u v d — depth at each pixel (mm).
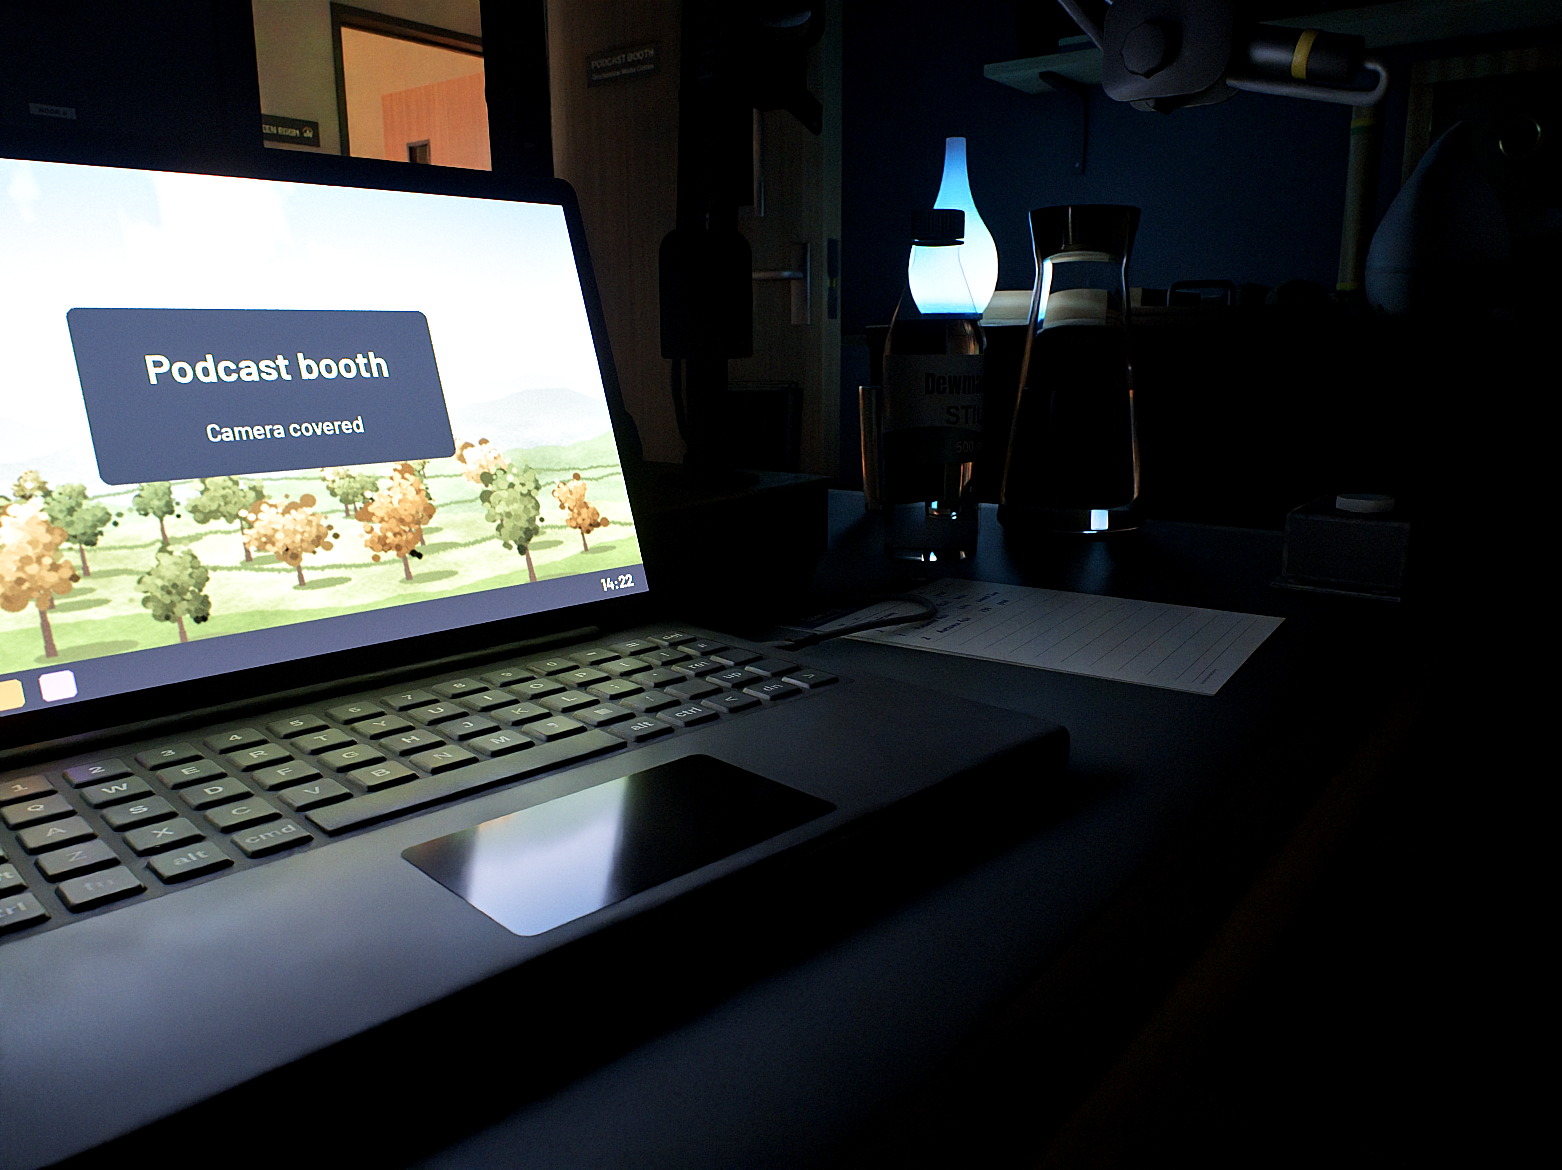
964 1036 234
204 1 2315
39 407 367
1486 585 666
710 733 371
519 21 669
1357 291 2080
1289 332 1695
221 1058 203
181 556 388
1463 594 634
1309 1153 602
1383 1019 1497
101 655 367
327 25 4165
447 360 468
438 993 224
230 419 406
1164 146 2333
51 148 382
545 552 484
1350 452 2185
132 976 229
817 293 2619
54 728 355
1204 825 336
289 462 418
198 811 310
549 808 311
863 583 664
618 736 368
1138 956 265
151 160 403
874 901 290
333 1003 220
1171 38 496
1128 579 673
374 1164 197
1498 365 2013
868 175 2765
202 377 402
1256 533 833
